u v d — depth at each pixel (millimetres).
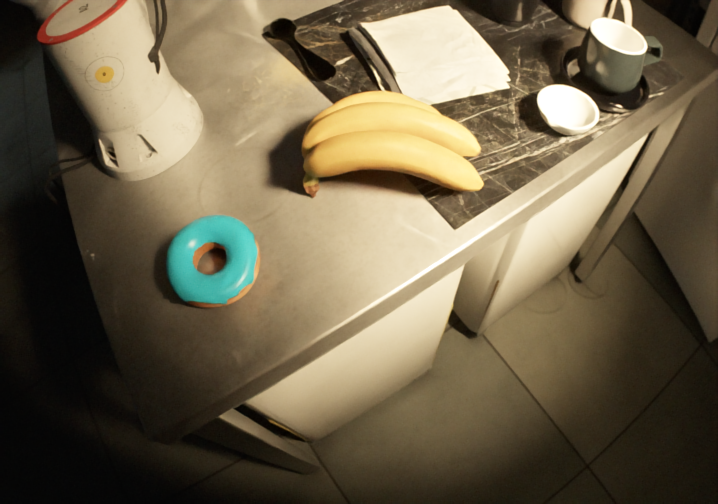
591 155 503
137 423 1229
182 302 454
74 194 545
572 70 563
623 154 778
